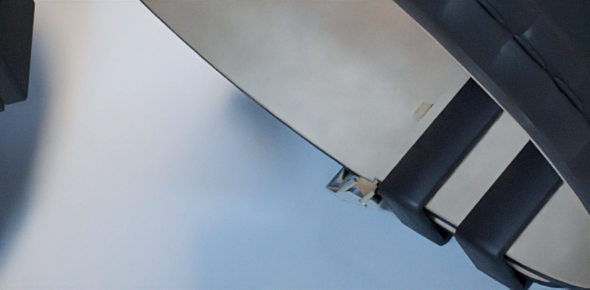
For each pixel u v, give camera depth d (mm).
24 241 149
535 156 115
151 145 148
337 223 130
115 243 142
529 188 114
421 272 123
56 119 158
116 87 157
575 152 80
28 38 109
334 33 134
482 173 118
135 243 141
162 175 145
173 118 149
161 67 155
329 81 132
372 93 131
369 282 125
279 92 133
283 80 133
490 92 79
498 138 120
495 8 76
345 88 132
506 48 77
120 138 151
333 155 129
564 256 108
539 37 77
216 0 133
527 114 78
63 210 149
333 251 129
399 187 120
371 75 132
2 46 103
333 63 133
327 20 134
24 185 154
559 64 78
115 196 146
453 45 77
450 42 77
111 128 153
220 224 137
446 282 121
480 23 76
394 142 128
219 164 142
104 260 142
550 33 77
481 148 120
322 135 130
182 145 146
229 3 133
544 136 79
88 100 158
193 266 136
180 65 154
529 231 113
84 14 167
